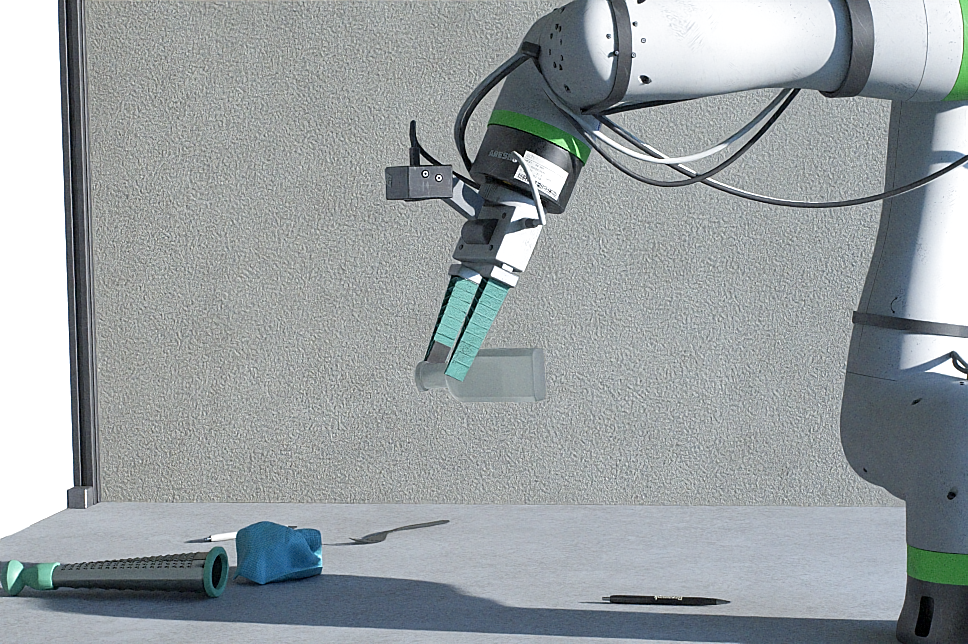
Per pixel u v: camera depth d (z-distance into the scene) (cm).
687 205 337.1
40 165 326.4
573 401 341.6
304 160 344.7
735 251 336.6
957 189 249.6
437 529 311.5
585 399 341.4
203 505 336.1
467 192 233.1
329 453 347.6
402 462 346.0
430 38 340.6
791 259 335.5
